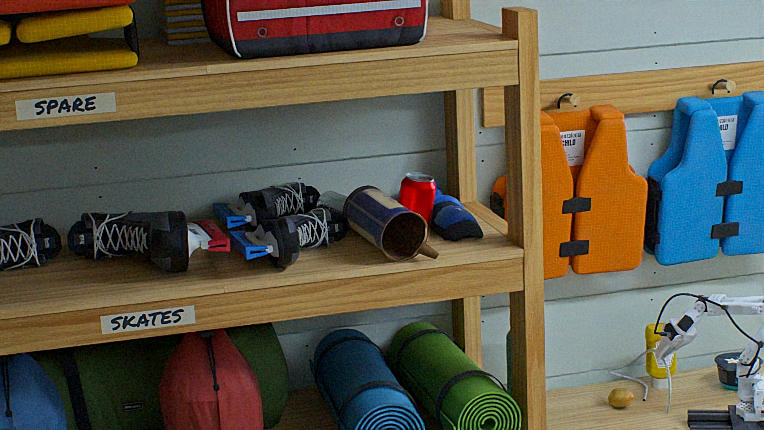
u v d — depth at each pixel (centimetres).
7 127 222.1
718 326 320.6
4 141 271.1
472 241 256.1
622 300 312.8
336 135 287.5
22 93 221.5
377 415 248.8
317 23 233.0
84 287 239.3
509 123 249.5
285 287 239.9
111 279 243.3
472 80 239.8
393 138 290.8
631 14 297.7
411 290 245.9
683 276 315.3
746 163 298.9
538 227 249.0
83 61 225.2
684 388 307.4
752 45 306.5
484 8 289.2
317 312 242.4
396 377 300.9
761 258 319.3
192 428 245.3
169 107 227.9
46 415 240.7
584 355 313.6
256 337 273.6
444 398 261.7
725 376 303.8
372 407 248.6
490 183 298.4
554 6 292.9
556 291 308.2
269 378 270.2
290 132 285.0
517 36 240.3
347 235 264.7
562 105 296.2
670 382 291.0
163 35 262.5
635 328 315.3
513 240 254.4
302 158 286.9
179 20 256.7
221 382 245.9
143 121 277.0
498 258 248.4
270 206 263.1
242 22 229.6
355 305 243.9
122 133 276.5
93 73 225.4
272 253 242.0
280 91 231.9
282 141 285.0
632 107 300.3
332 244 258.9
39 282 243.6
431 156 293.7
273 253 240.9
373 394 253.4
